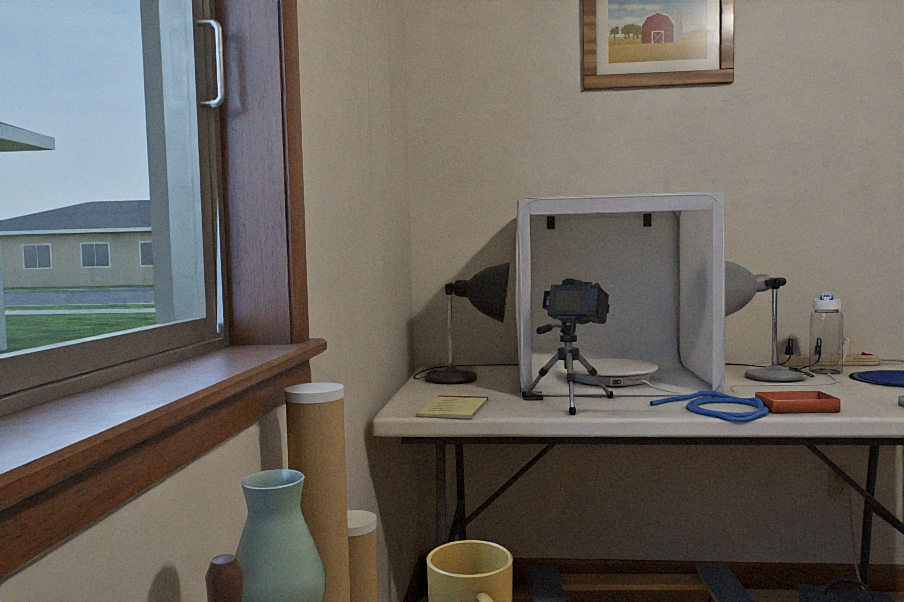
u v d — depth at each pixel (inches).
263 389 38.46
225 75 43.59
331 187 54.54
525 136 90.11
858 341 87.91
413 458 91.94
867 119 86.06
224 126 43.81
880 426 58.97
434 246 92.17
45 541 20.79
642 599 88.63
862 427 59.12
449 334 81.16
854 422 59.18
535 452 92.73
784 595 88.82
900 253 86.74
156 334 36.63
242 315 44.52
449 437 64.48
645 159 88.88
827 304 79.34
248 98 43.55
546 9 88.81
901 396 63.54
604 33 87.99
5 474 18.26
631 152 88.99
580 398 69.64
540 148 90.03
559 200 69.38
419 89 90.99
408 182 91.59
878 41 85.35
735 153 87.80
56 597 22.00
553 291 67.84
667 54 87.44
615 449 91.70
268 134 43.58
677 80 87.01
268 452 40.29
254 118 43.60
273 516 26.26
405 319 87.53
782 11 86.16
